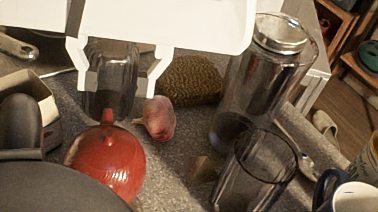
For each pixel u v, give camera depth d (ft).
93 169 1.103
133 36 0.917
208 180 1.449
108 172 1.107
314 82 2.985
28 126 0.624
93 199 0.503
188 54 1.995
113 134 1.103
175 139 1.567
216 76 1.791
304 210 1.452
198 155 1.534
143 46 1.928
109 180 1.110
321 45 3.194
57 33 1.749
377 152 1.212
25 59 1.267
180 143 1.557
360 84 7.273
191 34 0.930
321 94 7.065
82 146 1.136
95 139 1.144
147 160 1.462
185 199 1.376
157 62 0.996
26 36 1.788
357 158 1.341
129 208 0.517
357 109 6.989
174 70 1.770
